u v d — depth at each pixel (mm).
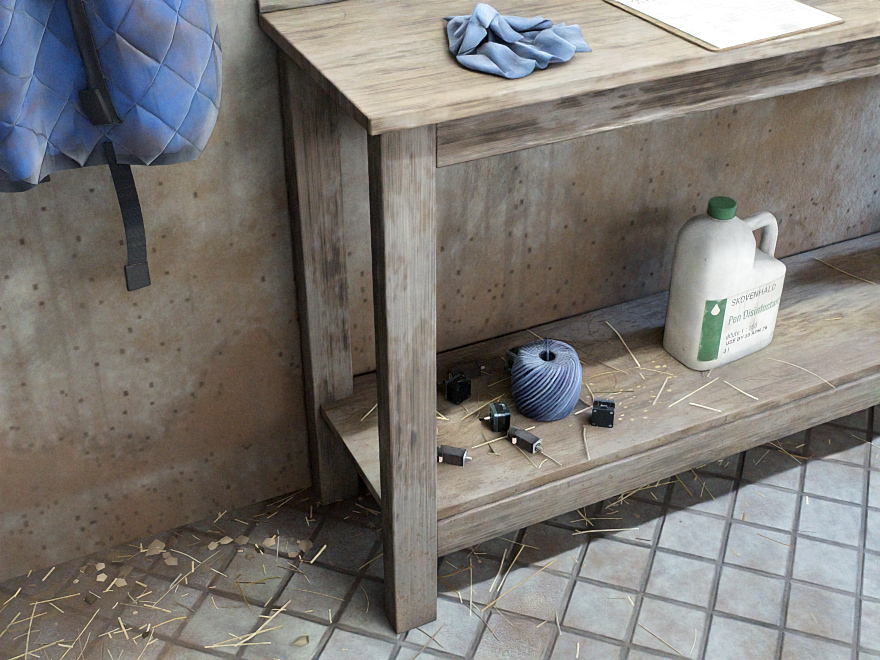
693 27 1481
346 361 1853
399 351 1469
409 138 1312
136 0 1291
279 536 1935
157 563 1883
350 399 1887
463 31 1397
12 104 1300
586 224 2012
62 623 1777
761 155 2115
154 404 1804
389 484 1595
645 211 2058
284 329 1841
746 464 2091
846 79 1577
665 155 2011
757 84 1509
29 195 1543
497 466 1750
